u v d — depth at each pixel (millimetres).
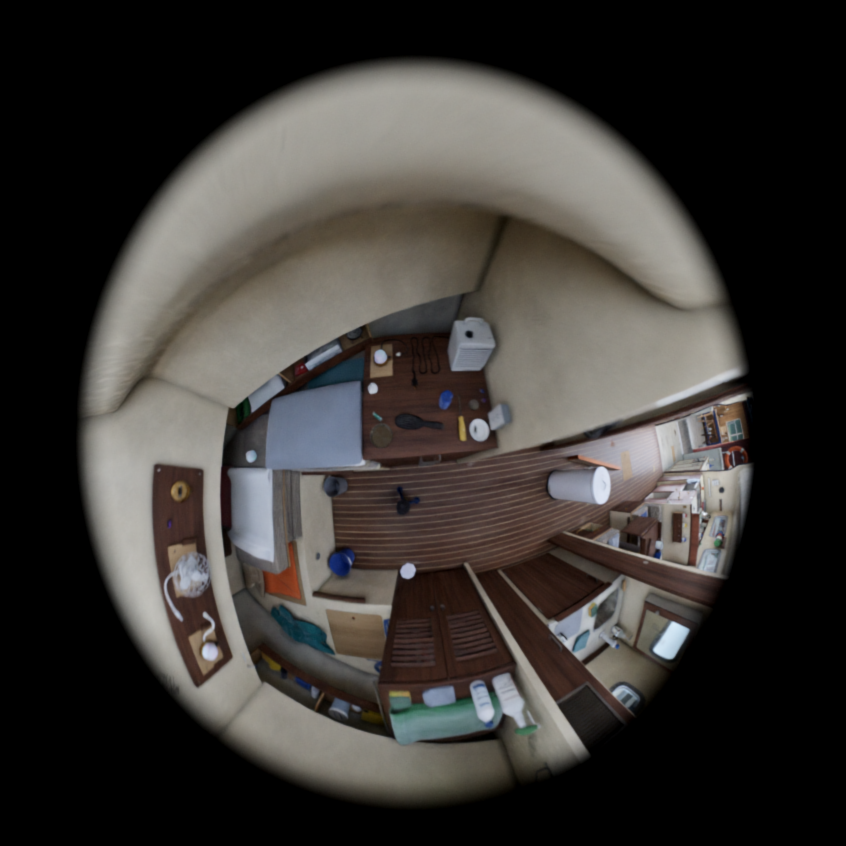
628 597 459
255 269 246
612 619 472
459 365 760
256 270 251
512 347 539
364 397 789
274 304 371
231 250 52
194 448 376
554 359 349
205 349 306
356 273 431
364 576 1239
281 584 872
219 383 444
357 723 329
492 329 663
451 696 325
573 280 222
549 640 458
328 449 649
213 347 325
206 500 405
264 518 692
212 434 473
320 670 602
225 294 237
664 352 87
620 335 159
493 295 589
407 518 1472
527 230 287
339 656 755
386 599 946
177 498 265
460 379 805
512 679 315
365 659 760
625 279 112
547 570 1056
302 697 360
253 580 802
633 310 120
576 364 281
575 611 536
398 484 1536
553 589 816
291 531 869
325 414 670
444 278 589
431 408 775
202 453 415
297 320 472
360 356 1021
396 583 1161
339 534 1434
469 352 667
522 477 1532
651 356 110
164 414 243
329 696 423
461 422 735
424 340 855
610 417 209
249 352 447
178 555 210
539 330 383
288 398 704
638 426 529
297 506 982
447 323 1181
